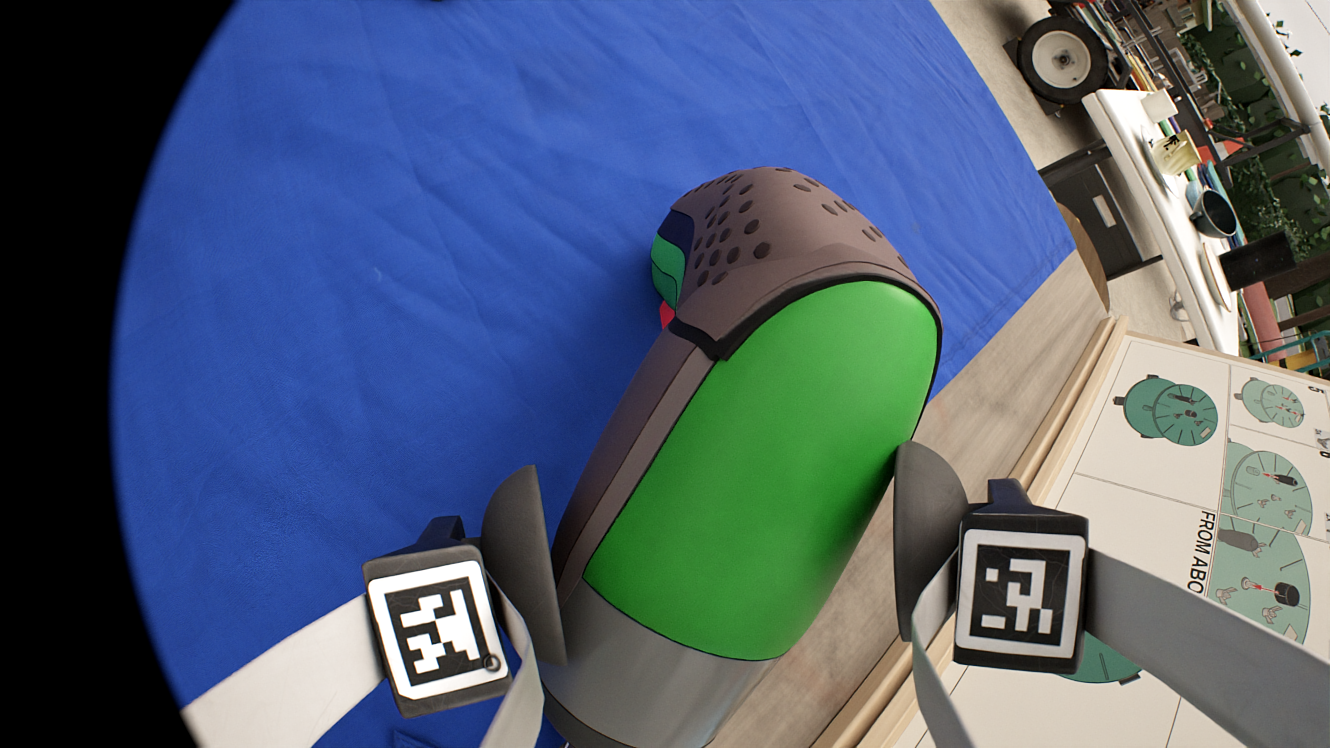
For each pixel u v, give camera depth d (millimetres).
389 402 139
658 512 105
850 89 331
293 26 124
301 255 126
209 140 104
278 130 122
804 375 104
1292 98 2409
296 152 127
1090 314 487
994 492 105
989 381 341
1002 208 421
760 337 106
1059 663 80
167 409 91
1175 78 2672
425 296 152
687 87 243
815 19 332
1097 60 2764
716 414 105
